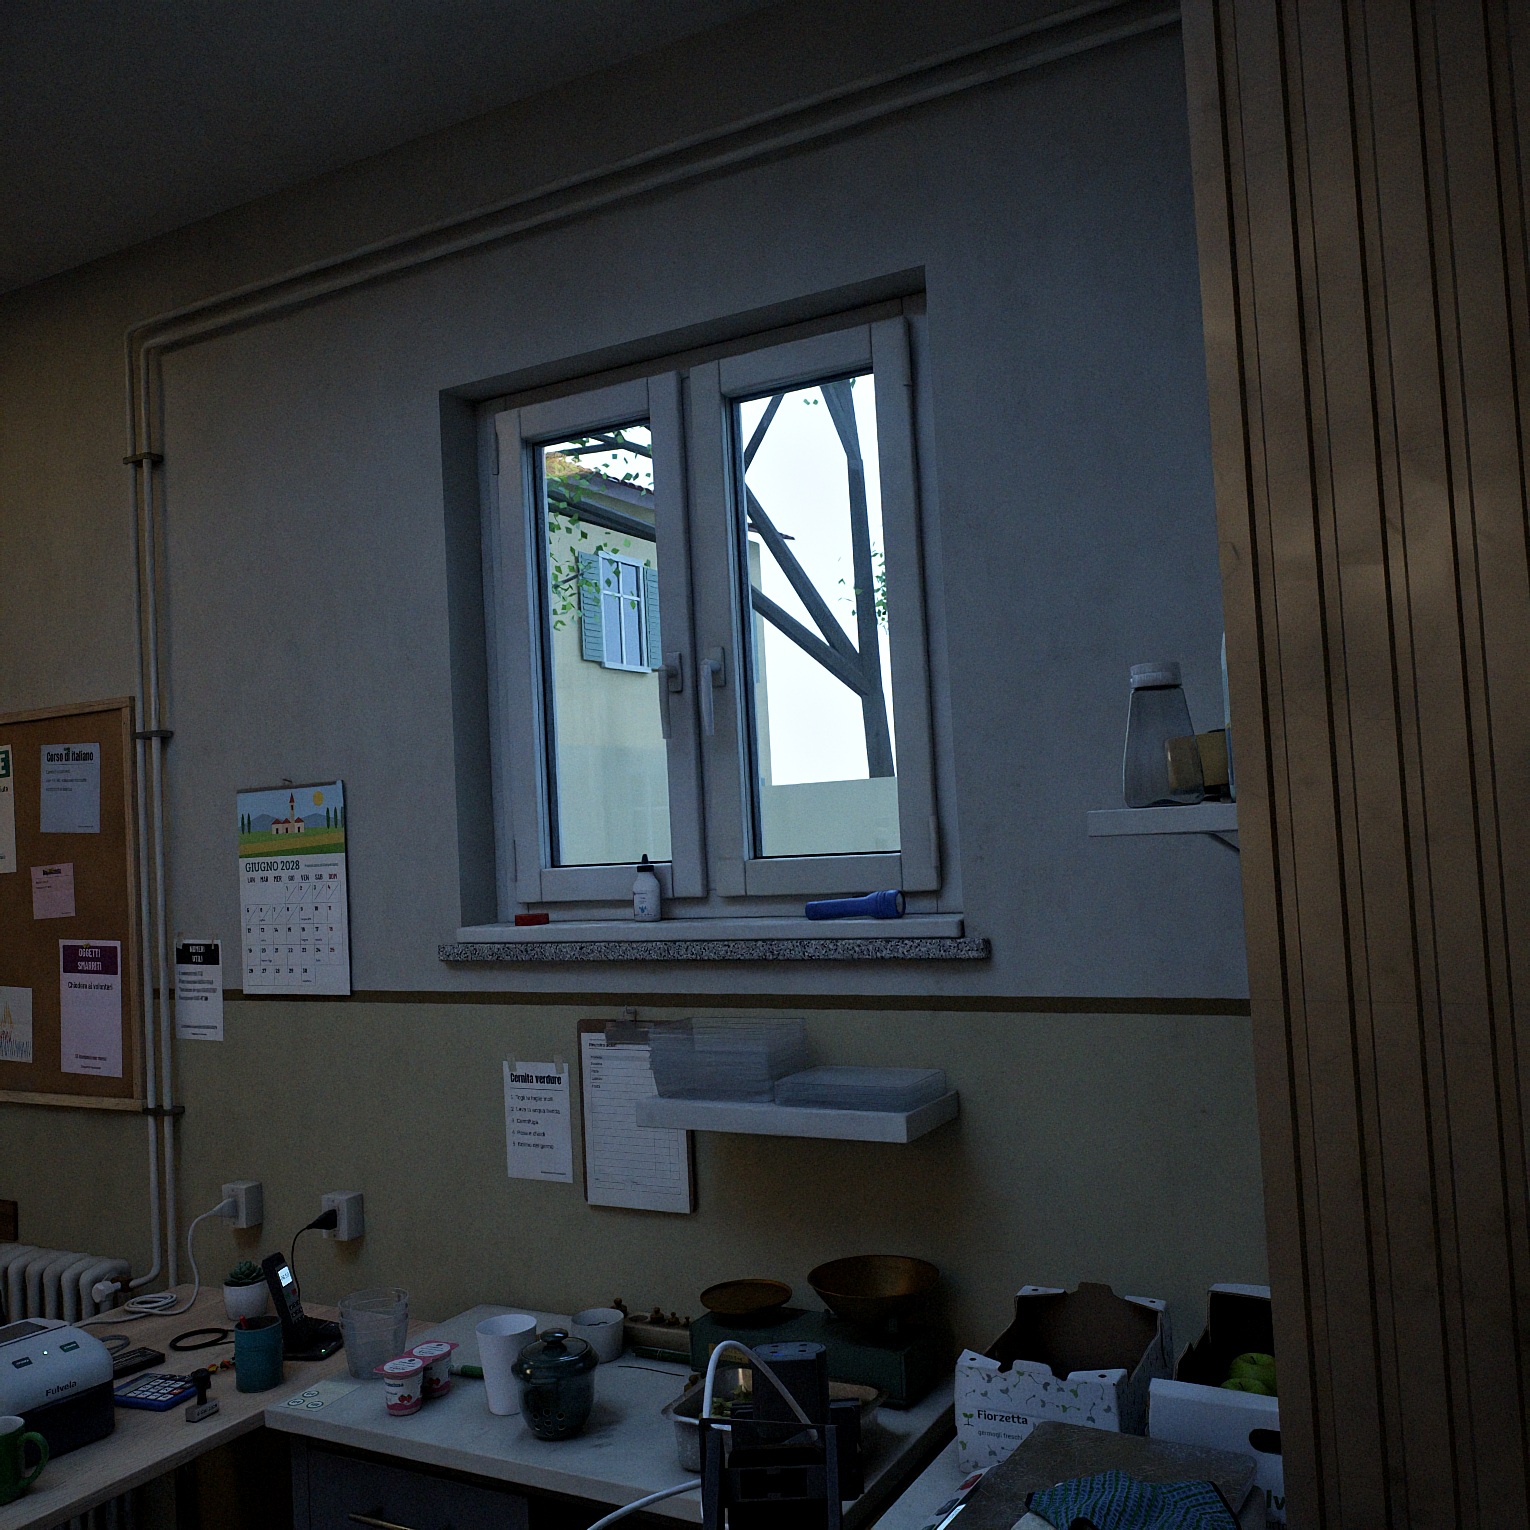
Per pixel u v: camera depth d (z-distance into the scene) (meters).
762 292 2.350
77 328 3.218
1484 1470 0.492
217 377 2.990
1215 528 1.988
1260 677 0.533
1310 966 0.522
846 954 2.227
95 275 3.191
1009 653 2.132
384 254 2.764
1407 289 0.510
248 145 2.721
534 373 2.623
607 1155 2.453
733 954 2.327
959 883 2.265
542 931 2.524
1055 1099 2.086
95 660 3.168
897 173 2.235
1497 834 0.496
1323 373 0.527
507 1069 2.581
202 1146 2.971
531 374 2.627
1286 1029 0.527
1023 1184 2.107
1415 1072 0.505
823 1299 2.047
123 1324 2.684
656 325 2.452
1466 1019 0.497
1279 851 0.533
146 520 3.034
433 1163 2.664
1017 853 2.120
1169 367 2.023
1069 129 2.101
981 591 2.155
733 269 2.378
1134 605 2.042
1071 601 2.087
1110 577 2.059
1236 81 0.546
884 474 2.317
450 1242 2.640
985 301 2.160
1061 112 2.107
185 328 2.986
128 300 3.134
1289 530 0.529
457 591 2.697
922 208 2.213
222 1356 2.482
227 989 2.943
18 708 3.300
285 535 2.883
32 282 3.299
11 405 3.332
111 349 3.159
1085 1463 1.468
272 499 2.903
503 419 2.706
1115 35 2.033
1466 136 0.502
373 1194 2.736
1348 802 0.522
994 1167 2.129
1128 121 2.058
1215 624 1.986
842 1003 2.257
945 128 2.197
